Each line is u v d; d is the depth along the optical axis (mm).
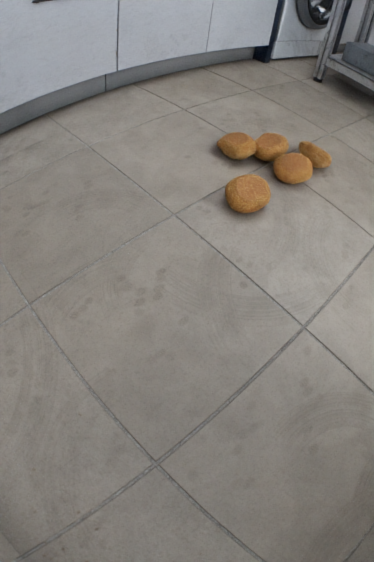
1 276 592
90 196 723
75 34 718
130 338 553
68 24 679
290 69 1342
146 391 507
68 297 583
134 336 556
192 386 518
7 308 558
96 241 655
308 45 1437
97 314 571
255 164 840
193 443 469
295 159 777
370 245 725
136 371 523
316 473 450
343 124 1064
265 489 435
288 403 513
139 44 883
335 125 1046
